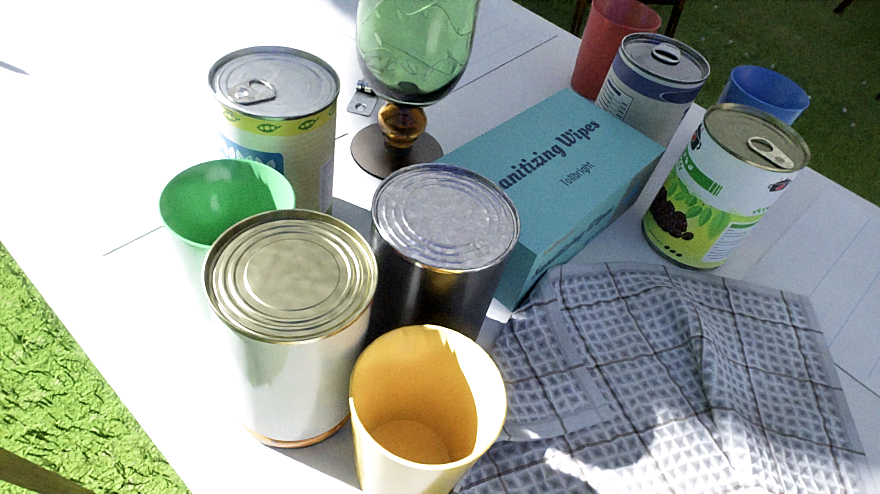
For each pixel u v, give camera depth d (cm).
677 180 42.9
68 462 78.7
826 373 40.6
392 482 25.3
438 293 27.9
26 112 44.7
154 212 40.2
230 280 24.7
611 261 44.8
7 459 60.0
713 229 42.2
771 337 42.0
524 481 31.8
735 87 49.7
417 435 32.5
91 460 79.4
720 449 35.2
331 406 28.8
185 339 34.3
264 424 28.9
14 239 37.1
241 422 30.4
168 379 32.5
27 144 42.5
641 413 35.9
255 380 25.7
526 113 45.7
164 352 33.6
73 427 81.9
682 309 40.2
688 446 34.9
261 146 33.2
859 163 167.0
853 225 53.2
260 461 30.4
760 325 42.6
